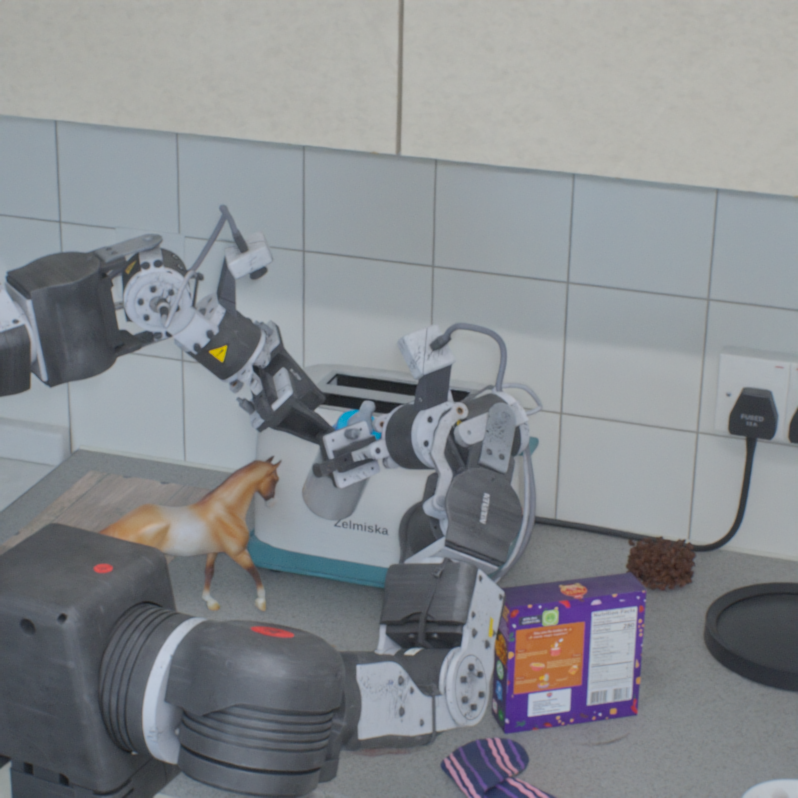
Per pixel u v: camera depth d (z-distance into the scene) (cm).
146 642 127.6
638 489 211.8
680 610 197.4
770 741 174.4
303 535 199.7
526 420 154.5
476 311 210.6
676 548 201.4
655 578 199.7
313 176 211.2
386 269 212.3
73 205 222.1
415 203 208.4
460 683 143.4
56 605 125.9
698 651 189.6
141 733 126.7
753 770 169.9
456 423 154.8
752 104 160.6
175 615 129.9
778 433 201.2
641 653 175.7
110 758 128.4
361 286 214.0
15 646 127.6
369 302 214.3
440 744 173.1
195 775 124.6
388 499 195.0
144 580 131.6
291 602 197.6
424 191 207.6
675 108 162.8
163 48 175.9
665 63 161.7
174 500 219.7
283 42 172.0
